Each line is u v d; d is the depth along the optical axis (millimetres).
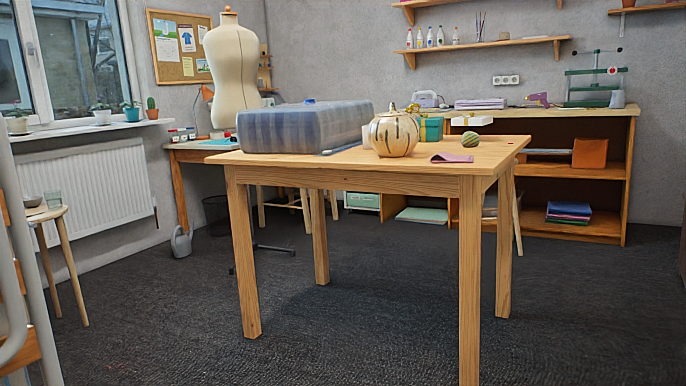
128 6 3400
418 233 3550
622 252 2961
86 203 3033
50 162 2819
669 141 3279
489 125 3817
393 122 1666
